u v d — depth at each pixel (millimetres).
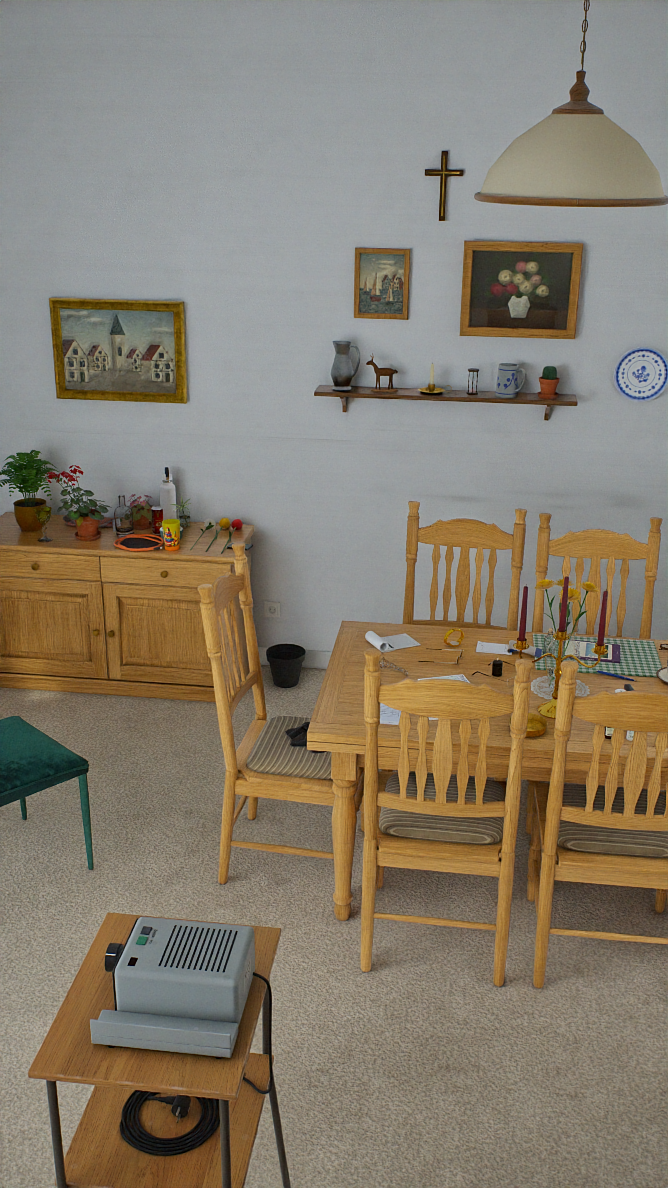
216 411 5347
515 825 3418
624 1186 2922
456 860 3512
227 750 3865
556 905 3990
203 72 4822
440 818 3608
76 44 4845
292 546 5543
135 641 5304
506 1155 3006
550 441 5200
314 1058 3315
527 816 4375
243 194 4980
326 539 5507
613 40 4586
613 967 3695
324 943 3788
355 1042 3375
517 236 4900
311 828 4416
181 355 5224
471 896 4032
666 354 4998
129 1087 2026
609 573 4497
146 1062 2068
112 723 5184
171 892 4033
